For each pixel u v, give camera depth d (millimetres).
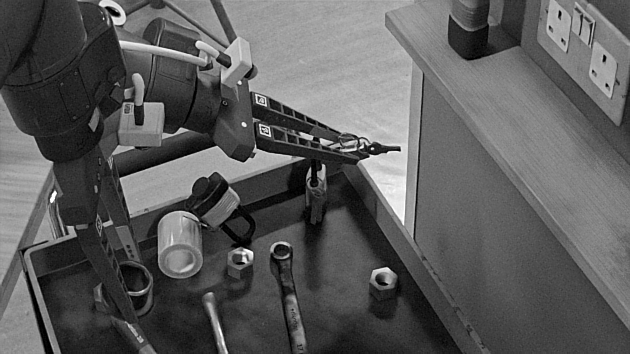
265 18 3130
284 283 1268
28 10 772
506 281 1435
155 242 1327
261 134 1201
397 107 2837
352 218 1352
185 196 1327
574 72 1069
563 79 1177
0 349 2286
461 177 1483
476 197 1455
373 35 3063
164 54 1093
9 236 1358
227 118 1178
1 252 1339
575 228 1034
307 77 2932
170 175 2666
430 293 1246
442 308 1224
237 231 1339
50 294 1269
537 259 1339
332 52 3009
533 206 1076
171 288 1274
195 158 2708
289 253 1297
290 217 1355
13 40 753
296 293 1266
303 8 3163
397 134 2761
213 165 2689
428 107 1524
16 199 1406
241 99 1209
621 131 1098
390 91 2884
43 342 1316
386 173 2659
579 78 1063
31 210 1391
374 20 3115
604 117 1121
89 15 887
